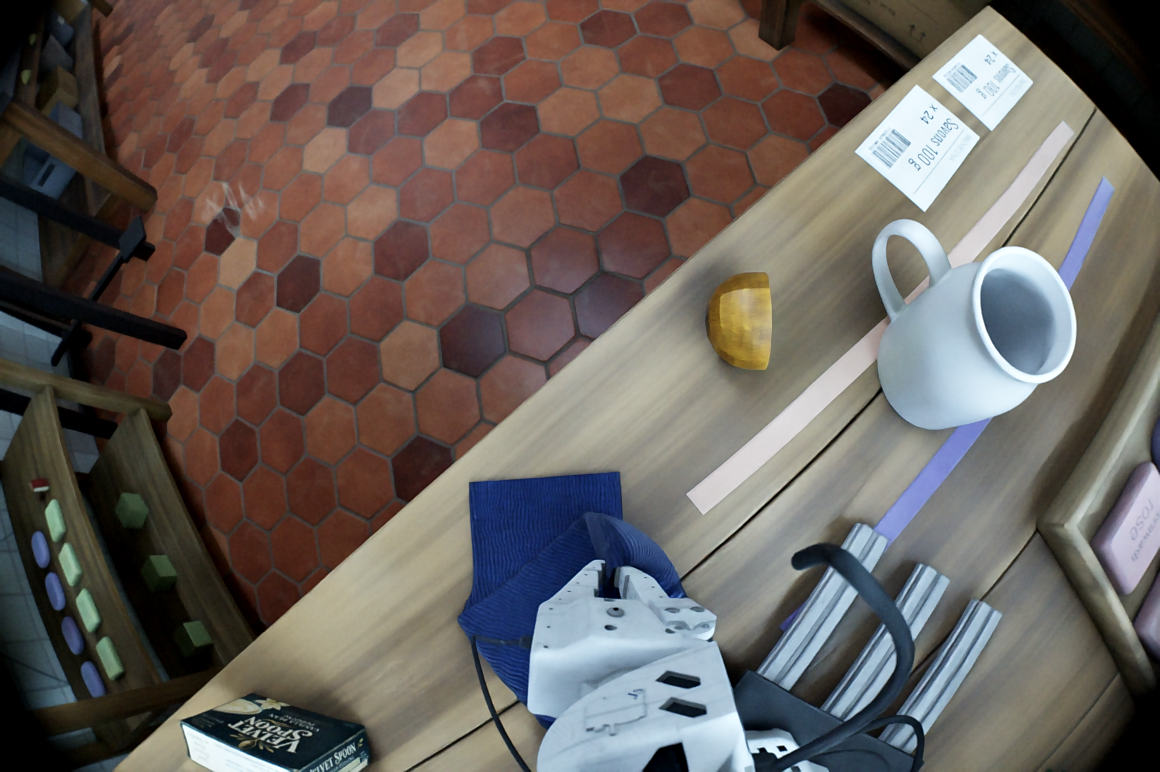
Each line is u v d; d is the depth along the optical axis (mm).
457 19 1561
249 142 1611
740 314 303
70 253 1466
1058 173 335
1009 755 259
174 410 1450
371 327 1380
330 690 348
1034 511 297
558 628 198
